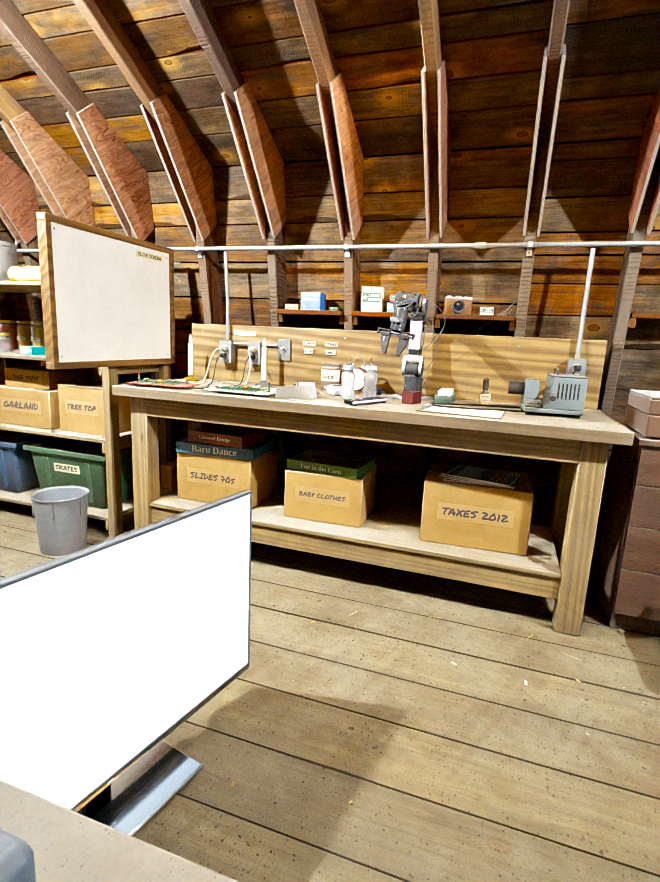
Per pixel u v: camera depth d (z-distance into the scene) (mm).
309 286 2655
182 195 2489
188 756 1234
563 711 1467
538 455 1786
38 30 2053
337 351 2527
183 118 2340
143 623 1115
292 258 2634
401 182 2342
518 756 1298
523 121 2031
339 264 2564
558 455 1764
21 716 896
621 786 1223
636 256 2033
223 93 2036
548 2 1618
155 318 2600
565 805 1165
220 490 2386
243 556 1400
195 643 1275
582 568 1803
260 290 2754
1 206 2817
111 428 2430
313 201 2502
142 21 1940
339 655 1678
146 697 1153
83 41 2060
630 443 1640
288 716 1398
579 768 1270
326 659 1655
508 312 2381
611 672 1653
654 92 1837
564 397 1892
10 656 864
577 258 2214
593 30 1672
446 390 2210
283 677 1557
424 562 2013
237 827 1077
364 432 1980
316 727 1363
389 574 2274
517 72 1854
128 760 1132
